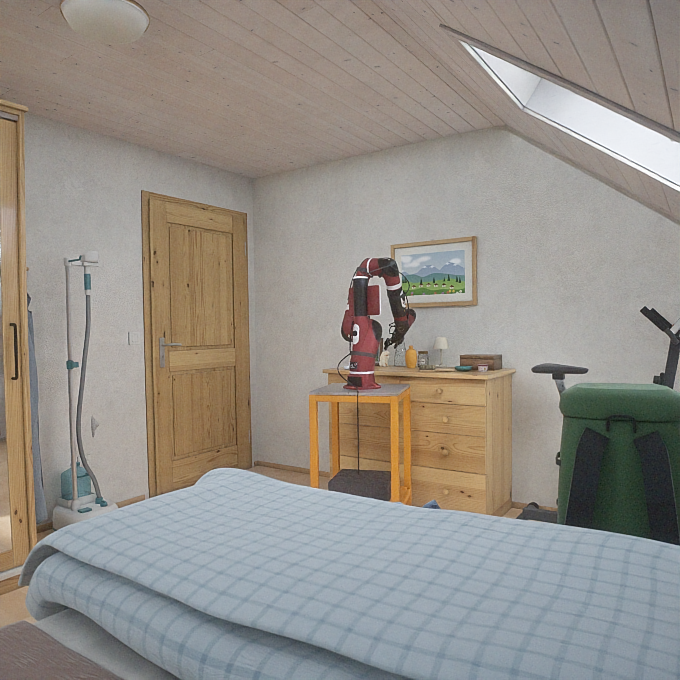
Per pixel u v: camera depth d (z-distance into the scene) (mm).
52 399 3199
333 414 3311
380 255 3938
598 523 1355
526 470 3406
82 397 3068
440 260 3668
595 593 917
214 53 2465
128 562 1081
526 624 820
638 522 1315
